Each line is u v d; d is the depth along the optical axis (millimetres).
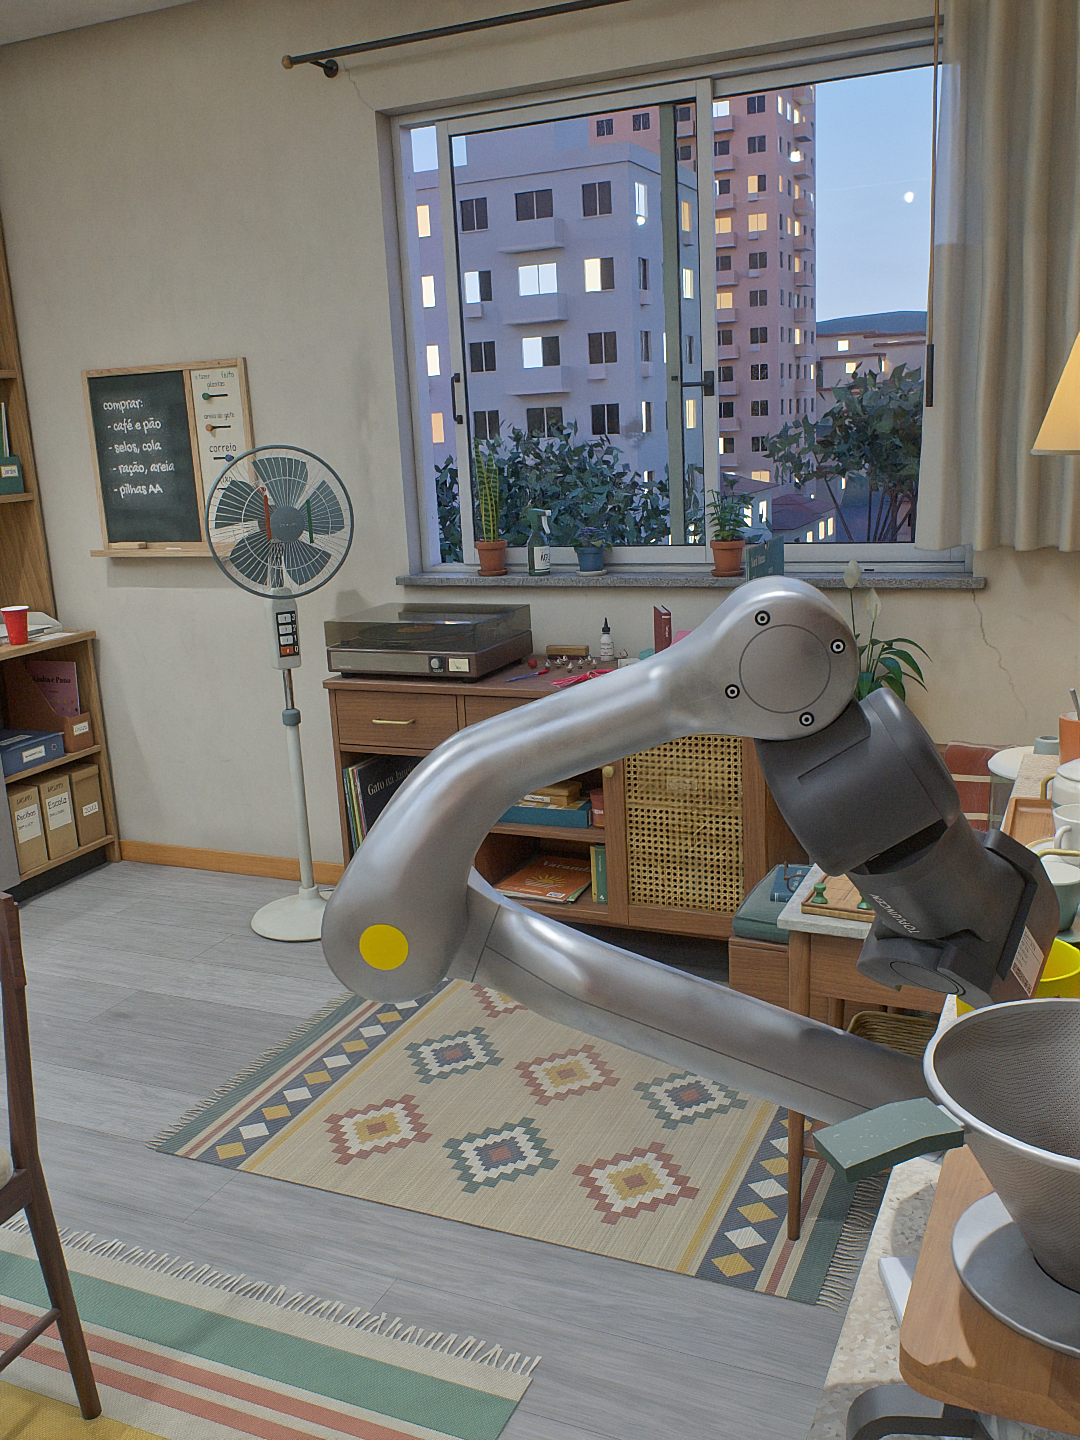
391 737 3259
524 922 638
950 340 2771
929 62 2875
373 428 3544
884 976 729
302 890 3652
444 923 607
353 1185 2383
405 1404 1844
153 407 3821
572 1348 1943
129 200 3695
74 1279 2158
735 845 2930
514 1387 1866
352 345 3511
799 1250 2133
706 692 568
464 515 3584
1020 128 2689
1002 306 2732
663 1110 2582
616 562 3432
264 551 3368
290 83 3403
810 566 3221
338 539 3675
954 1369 417
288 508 3302
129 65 3590
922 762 565
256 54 3423
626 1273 2106
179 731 4087
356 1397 1863
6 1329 2045
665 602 3315
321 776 3898
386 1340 1976
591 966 623
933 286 2763
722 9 2923
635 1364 1904
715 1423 1785
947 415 2806
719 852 2951
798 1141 2112
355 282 3462
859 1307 708
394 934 604
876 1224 779
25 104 3764
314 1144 2527
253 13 3399
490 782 601
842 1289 2041
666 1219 2234
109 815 4243
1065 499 2722
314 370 3577
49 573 4154
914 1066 628
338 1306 2064
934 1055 467
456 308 3448
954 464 2864
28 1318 2068
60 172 3770
